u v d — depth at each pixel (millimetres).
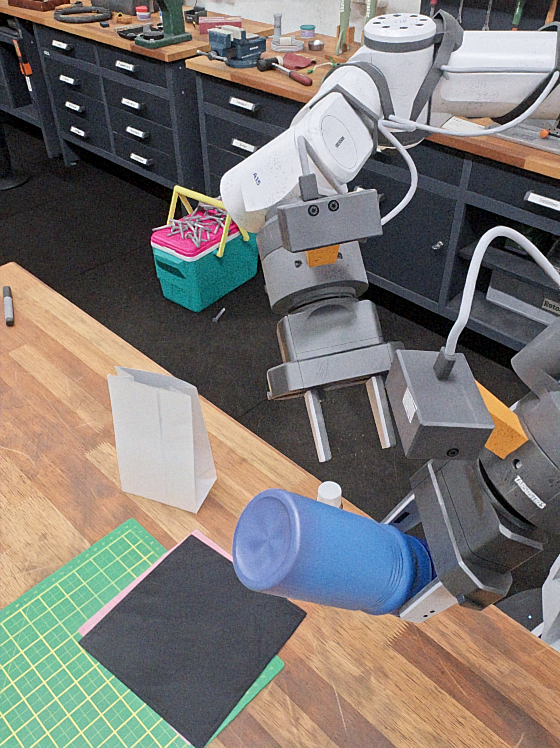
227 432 1027
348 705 706
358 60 707
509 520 441
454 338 374
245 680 723
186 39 2921
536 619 1495
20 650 754
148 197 3623
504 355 2512
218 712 697
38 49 3545
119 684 723
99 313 2757
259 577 444
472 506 458
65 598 805
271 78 2481
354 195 437
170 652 749
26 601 802
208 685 719
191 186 3226
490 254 2252
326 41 2902
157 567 835
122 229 3336
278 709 704
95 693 716
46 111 3905
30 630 773
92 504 920
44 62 3568
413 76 706
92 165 3977
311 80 2386
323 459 535
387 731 685
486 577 451
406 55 689
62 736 682
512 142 1956
